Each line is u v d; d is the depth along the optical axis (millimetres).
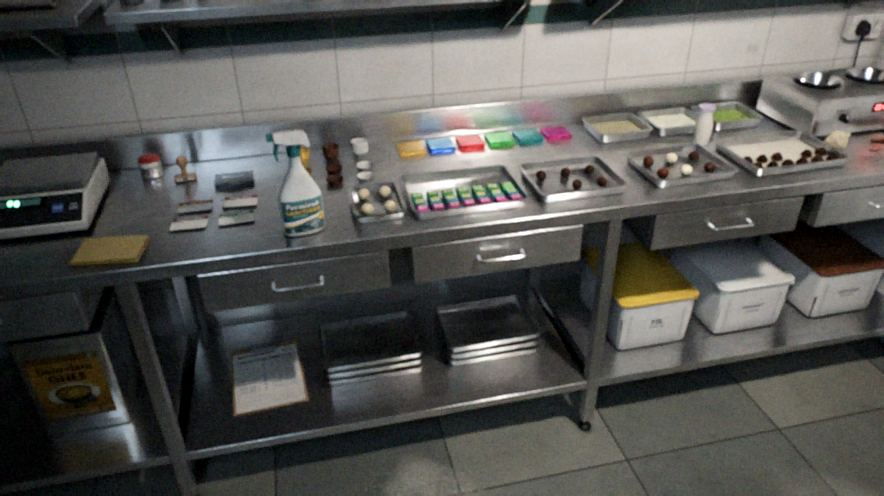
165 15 1632
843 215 1994
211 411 2046
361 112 2138
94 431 1982
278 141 1549
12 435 1973
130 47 1889
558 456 2157
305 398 2081
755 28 2305
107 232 1706
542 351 2264
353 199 1828
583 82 2261
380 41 2039
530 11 2097
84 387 1908
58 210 1686
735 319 2306
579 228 1796
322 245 1643
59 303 1564
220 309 1671
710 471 2098
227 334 2366
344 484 2074
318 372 2189
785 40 2356
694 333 2335
